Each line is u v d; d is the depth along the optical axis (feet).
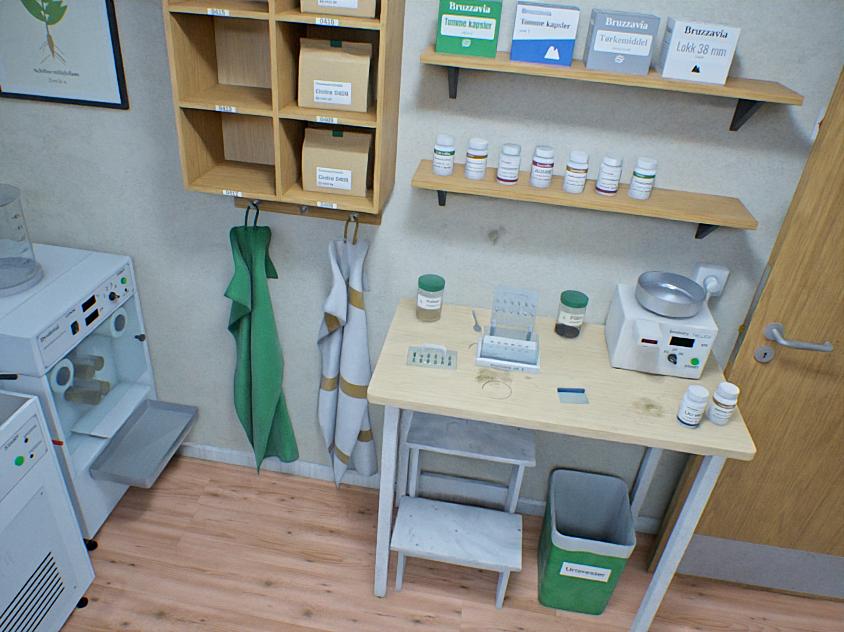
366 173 5.281
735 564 6.820
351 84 4.901
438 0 5.029
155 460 6.717
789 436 5.869
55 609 5.619
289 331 6.931
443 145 5.237
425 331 5.913
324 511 7.554
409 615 6.466
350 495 7.799
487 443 6.387
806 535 6.460
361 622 6.360
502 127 5.465
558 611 6.623
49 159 6.298
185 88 5.046
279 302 6.755
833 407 5.638
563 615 6.586
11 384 5.576
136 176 6.247
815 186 4.694
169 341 7.268
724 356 6.267
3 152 6.336
